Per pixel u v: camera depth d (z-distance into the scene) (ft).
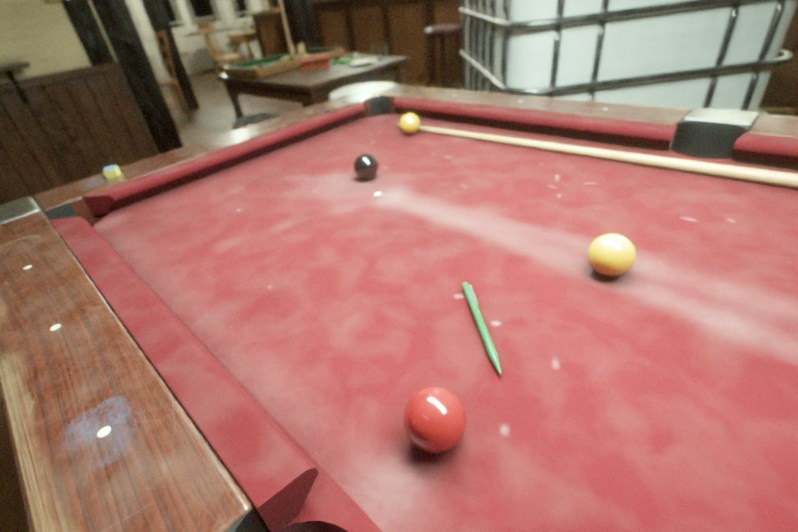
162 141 9.045
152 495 0.937
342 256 1.945
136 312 1.539
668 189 2.119
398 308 1.588
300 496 0.977
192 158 3.058
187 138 14.421
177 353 1.328
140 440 1.063
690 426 1.069
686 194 2.056
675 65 4.723
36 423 1.148
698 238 1.741
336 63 8.800
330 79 7.421
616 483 0.975
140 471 0.990
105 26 7.744
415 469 1.058
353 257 1.927
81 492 0.963
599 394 1.177
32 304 1.654
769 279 1.487
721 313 1.378
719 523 0.884
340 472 1.074
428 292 1.648
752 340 1.272
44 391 1.247
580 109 2.950
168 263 2.078
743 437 1.030
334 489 1.039
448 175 2.590
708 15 4.450
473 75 7.280
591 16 4.337
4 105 7.167
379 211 2.288
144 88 8.489
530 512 0.944
